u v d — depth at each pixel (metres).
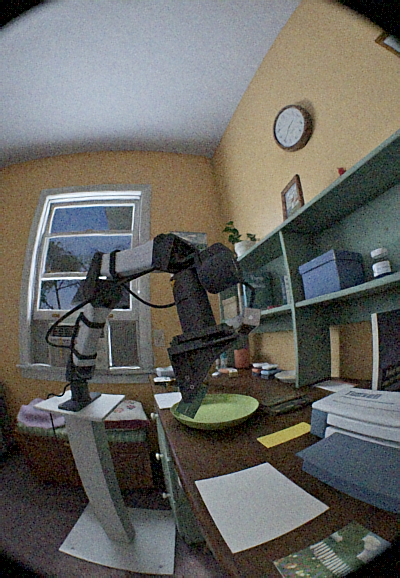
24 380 1.091
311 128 0.617
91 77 0.795
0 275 1.182
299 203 0.612
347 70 0.286
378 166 0.292
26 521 0.257
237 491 0.169
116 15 0.304
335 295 0.461
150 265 0.398
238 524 0.108
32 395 1.084
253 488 0.169
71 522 0.405
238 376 0.889
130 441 0.840
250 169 1.191
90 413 0.468
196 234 1.592
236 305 1.077
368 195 0.412
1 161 1.232
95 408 0.513
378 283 0.330
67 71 0.662
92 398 0.579
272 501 0.136
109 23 0.361
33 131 1.091
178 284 0.356
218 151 1.683
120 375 1.273
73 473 0.700
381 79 0.180
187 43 0.638
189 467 0.239
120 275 0.487
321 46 0.297
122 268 0.456
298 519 0.092
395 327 0.330
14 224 1.279
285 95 0.697
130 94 1.045
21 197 1.330
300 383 0.576
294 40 0.402
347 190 0.413
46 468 0.659
